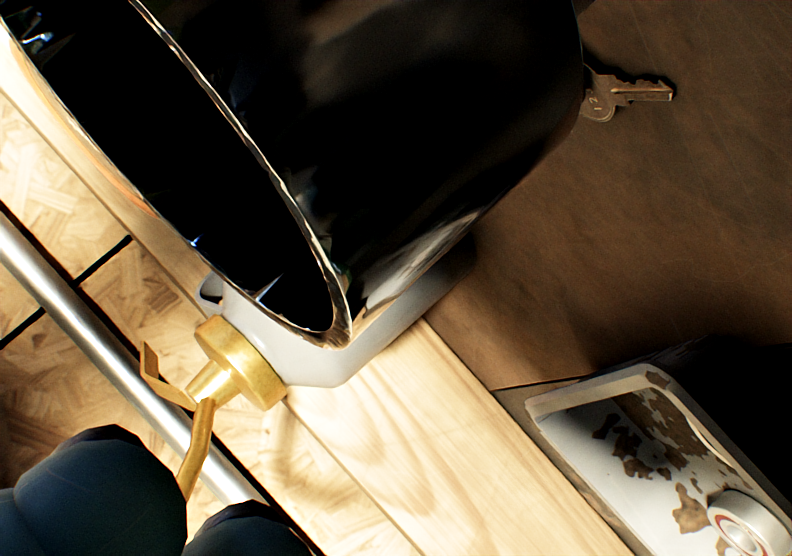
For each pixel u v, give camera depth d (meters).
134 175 0.254
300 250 0.245
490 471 0.645
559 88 0.192
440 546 0.632
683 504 0.504
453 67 0.173
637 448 0.505
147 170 0.255
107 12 0.248
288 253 0.246
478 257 0.519
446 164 0.181
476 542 0.637
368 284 0.184
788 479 0.375
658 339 0.435
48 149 0.633
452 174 0.183
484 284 0.538
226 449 0.633
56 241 0.627
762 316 0.365
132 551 0.084
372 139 0.168
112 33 0.250
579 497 0.655
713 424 0.367
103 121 0.253
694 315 0.399
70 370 0.619
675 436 0.482
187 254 0.622
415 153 0.175
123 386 0.607
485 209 0.204
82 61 0.248
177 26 0.153
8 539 0.082
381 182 0.173
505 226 0.471
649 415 0.487
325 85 0.162
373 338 0.494
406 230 0.183
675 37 0.299
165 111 0.258
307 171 0.163
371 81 0.166
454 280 0.515
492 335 0.581
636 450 0.505
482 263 0.520
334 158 0.165
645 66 0.318
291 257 0.245
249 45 0.156
